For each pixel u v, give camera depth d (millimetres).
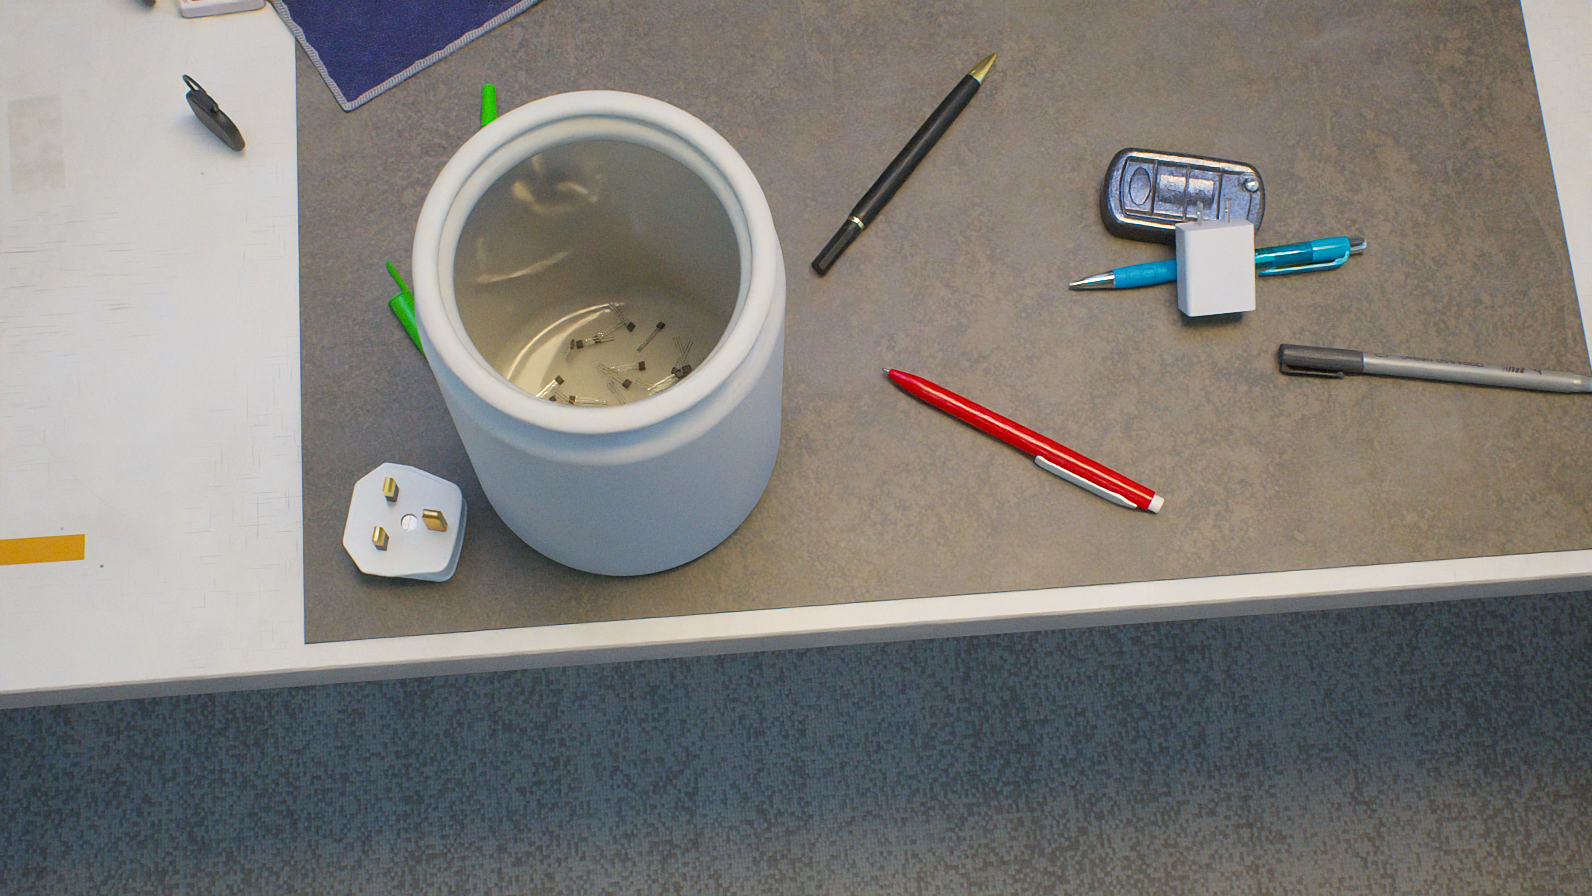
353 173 1024
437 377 802
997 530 981
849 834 1759
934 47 1049
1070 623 994
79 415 990
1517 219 1029
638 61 1044
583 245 946
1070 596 975
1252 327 1011
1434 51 1053
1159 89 1045
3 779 1759
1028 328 1008
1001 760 1778
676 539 919
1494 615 1821
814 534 978
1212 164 1017
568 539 910
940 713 1789
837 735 1782
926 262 1017
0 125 1030
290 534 976
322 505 978
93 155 1027
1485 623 1819
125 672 957
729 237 886
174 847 1746
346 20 1044
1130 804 1770
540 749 1774
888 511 982
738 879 1747
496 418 791
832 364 1002
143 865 1741
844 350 1004
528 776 1767
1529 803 1777
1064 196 1028
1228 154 1036
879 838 1759
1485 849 1766
